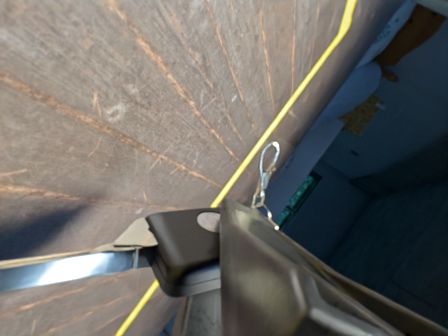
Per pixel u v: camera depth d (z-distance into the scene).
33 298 0.134
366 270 3.760
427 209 3.289
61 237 0.124
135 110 0.114
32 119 0.081
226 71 0.157
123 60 0.095
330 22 0.262
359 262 4.230
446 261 2.298
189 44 0.117
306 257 0.098
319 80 0.379
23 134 0.081
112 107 0.103
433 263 2.447
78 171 0.108
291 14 0.182
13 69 0.069
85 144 0.103
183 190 0.211
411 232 3.270
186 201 0.231
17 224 0.099
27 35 0.067
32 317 0.144
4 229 0.096
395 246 3.419
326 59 0.339
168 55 0.111
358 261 4.303
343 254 5.376
